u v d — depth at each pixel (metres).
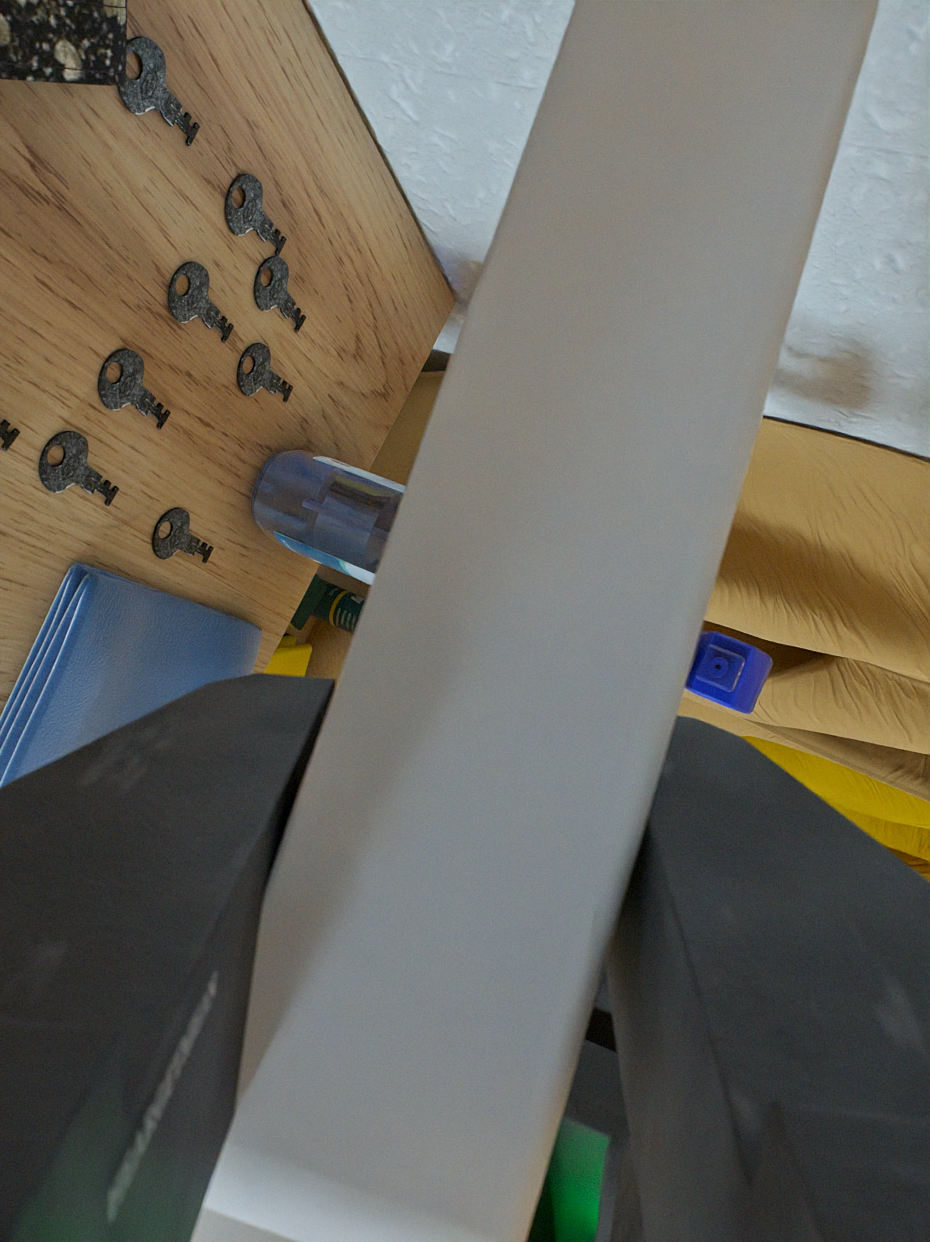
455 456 0.098
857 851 0.094
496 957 0.089
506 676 0.094
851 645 0.580
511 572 0.096
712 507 0.097
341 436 0.538
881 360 0.449
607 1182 0.156
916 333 0.418
